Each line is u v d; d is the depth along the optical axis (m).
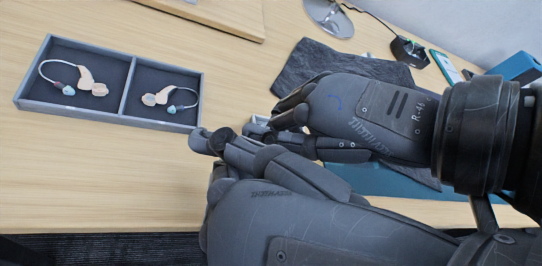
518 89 0.115
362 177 0.331
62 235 0.738
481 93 0.117
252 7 0.381
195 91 0.276
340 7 0.552
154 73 0.263
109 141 0.215
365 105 0.148
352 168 0.330
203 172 0.239
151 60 0.258
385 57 0.549
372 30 0.589
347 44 0.498
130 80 0.237
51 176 0.185
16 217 0.167
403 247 0.063
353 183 0.318
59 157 0.193
